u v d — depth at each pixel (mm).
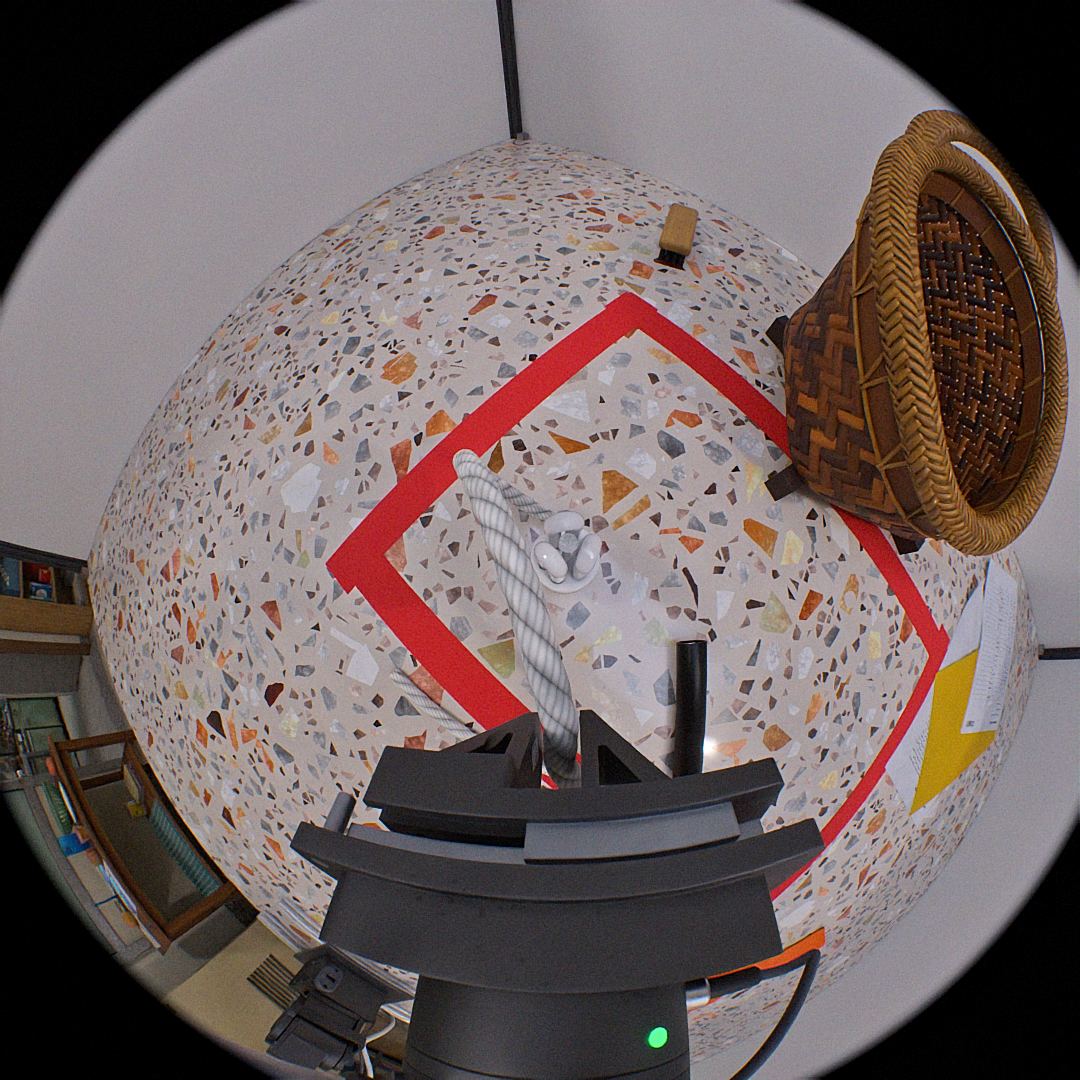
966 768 219
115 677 278
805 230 309
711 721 269
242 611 294
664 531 297
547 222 369
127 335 217
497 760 70
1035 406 86
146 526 317
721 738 266
